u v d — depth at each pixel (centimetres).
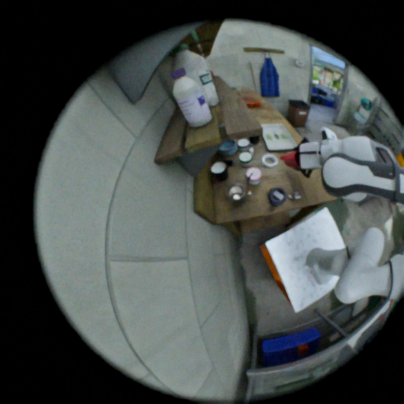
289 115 170.4
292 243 53.4
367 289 9.0
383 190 6.7
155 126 22.1
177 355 9.6
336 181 16.1
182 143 22.2
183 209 33.5
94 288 5.3
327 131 21.5
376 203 96.1
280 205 53.6
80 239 5.7
